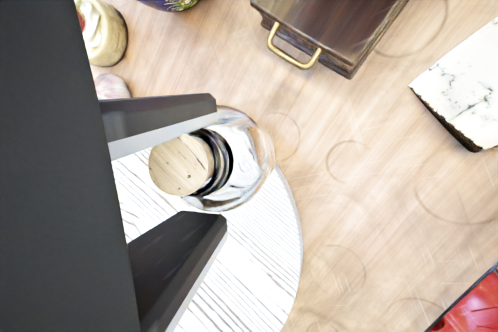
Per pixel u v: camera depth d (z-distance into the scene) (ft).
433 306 1.069
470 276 1.022
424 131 1.000
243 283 0.973
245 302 0.980
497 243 0.987
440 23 0.952
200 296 1.033
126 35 1.288
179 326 1.079
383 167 1.052
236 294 0.988
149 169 0.229
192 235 0.289
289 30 0.901
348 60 0.850
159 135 0.193
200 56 1.212
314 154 1.120
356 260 1.127
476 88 0.901
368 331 1.151
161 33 1.253
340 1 0.838
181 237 0.287
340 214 1.121
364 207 1.091
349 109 1.060
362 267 1.124
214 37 1.182
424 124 0.998
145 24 1.270
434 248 1.041
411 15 0.971
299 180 1.152
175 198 1.013
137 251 0.269
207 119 0.275
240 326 1.000
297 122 1.123
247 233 0.944
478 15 0.925
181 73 1.250
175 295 0.218
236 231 0.956
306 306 1.216
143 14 1.267
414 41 0.977
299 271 0.907
